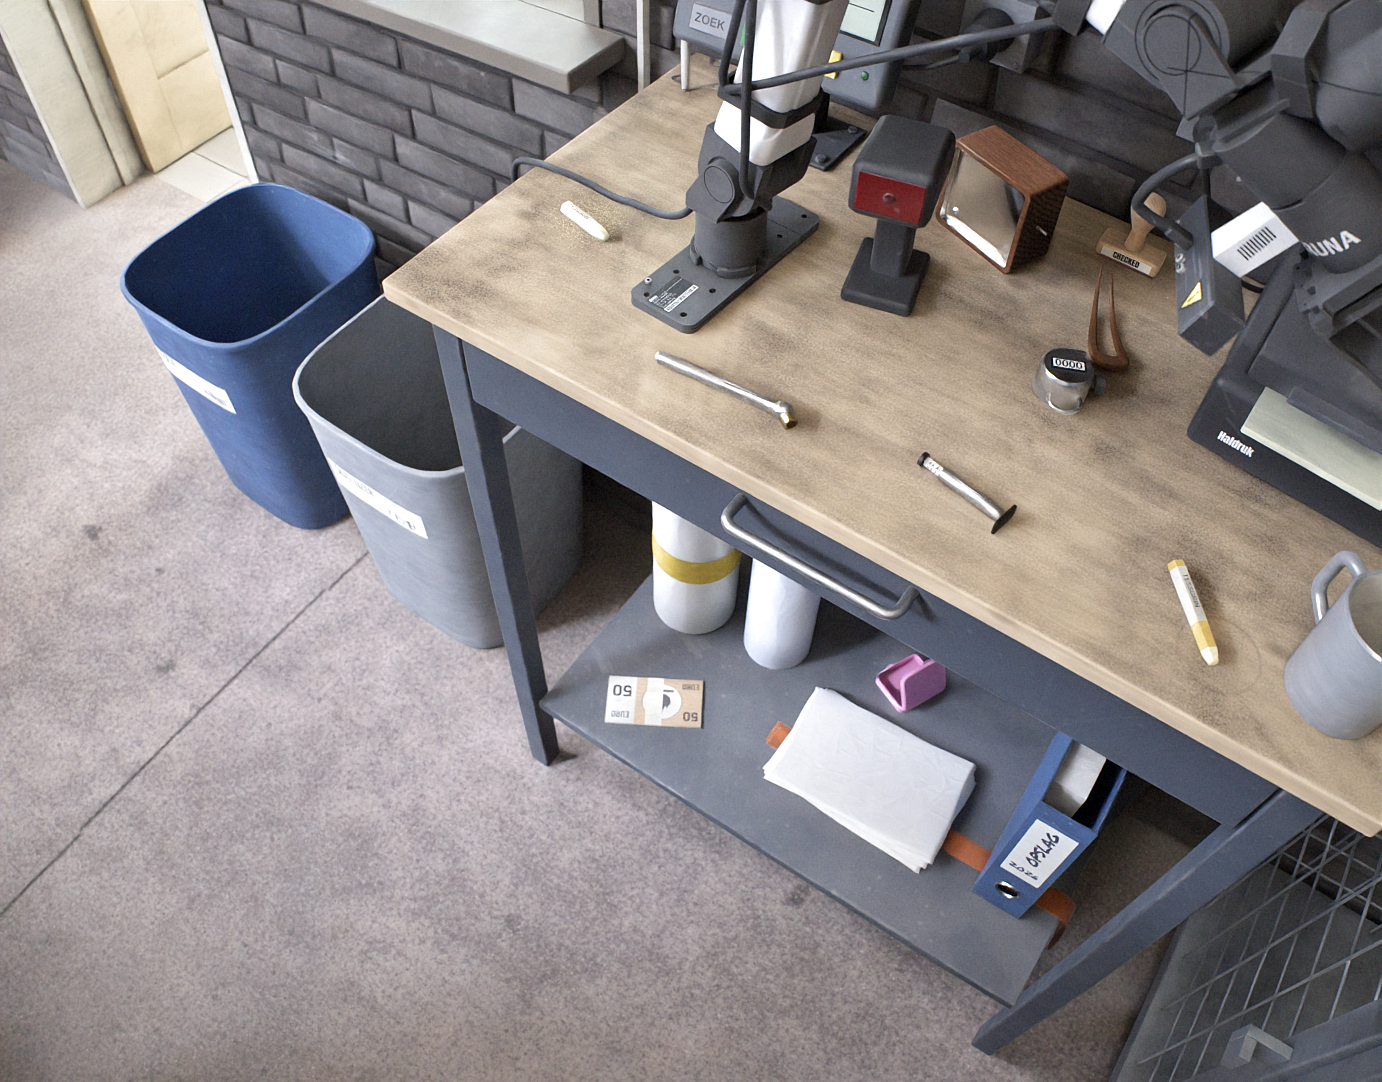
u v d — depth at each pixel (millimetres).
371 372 1719
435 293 926
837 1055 1494
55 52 2347
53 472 2107
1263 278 977
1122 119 956
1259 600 752
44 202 2659
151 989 1514
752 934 1600
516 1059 1482
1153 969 1566
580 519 1889
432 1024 1507
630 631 1660
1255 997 1425
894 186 778
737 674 1619
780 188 852
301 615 1919
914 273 934
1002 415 854
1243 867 820
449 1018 1513
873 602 824
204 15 1714
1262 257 576
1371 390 714
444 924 1597
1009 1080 1471
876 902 1414
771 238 963
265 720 1792
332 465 1627
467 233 976
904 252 903
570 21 1260
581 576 1983
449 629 1862
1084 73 948
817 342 898
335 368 1642
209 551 1998
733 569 1557
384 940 1578
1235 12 496
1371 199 523
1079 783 1192
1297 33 476
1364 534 772
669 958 1576
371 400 1751
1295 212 539
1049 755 1438
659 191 1019
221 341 1974
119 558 1983
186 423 2191
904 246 896
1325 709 669
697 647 1645
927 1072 1479
